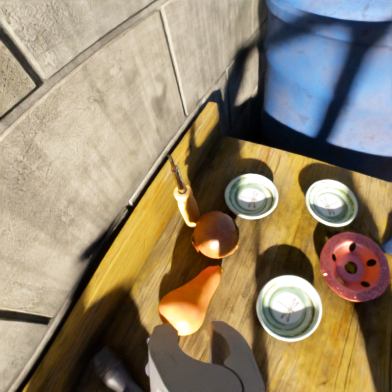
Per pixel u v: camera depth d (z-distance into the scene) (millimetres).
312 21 373
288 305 335
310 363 296
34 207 243
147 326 358
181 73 415
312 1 646
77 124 261
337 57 391
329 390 277
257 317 342
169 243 427
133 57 299
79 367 317
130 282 387
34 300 276
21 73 185
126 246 345
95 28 232
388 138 473
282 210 426
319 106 496
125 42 276
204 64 476
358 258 356
